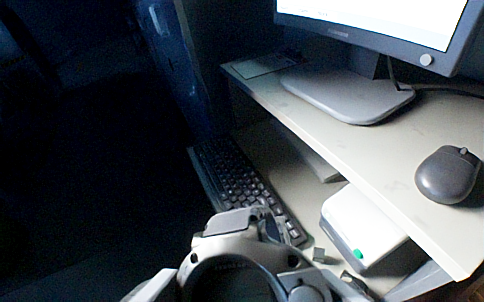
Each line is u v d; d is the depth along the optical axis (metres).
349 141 0.311
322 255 0.394
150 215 1.659
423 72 0.423
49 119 3.288
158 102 2.962
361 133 0.319
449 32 0.191
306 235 0.462
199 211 1.622
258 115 0.750
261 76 0.499
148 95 3.182
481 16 0.163
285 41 0.955
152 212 1.676
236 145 0.672
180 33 0.786
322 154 0.323
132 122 2.697
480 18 0.165
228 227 0.083
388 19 0.243
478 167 0.211
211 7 0.741
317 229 0.467
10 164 2.544
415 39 0.226
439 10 0.190
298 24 0.383
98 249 1.504
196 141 2.216
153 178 1.938
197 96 1.045
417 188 0.233
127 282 1.309
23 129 3.244
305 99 0.392
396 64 0.461
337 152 0.300
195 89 1.012
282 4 0.392
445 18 0.188
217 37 0.822
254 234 0.075
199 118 1.330
